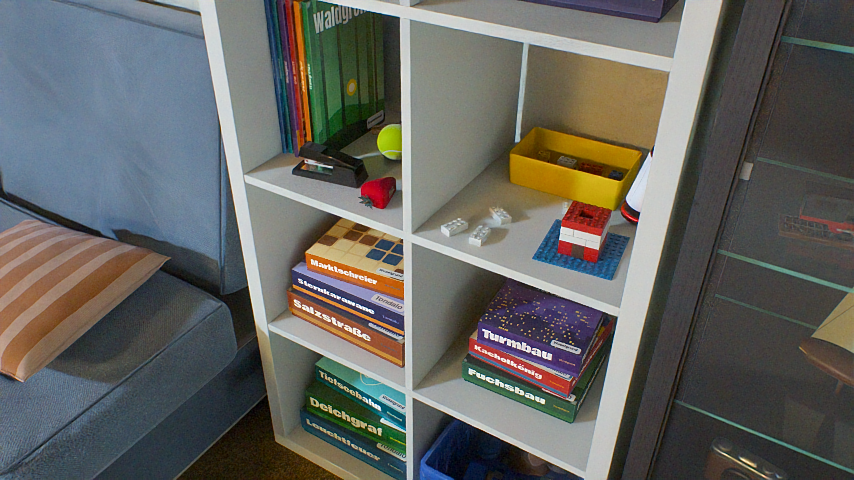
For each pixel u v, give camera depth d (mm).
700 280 892
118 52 1499
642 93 1219
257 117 1251
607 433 1099
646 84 1208
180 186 1539
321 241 1422
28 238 1443
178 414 1493
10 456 1153
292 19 1173
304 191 1219
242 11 1145
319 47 1199
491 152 1292
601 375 1355
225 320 1457
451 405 1290
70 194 1762
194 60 1385
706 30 736
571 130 1326
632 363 1005
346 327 1397
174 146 1500
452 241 1100
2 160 1859
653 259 903
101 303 1355
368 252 1392
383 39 1451
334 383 1596
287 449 1685
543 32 837
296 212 1434
